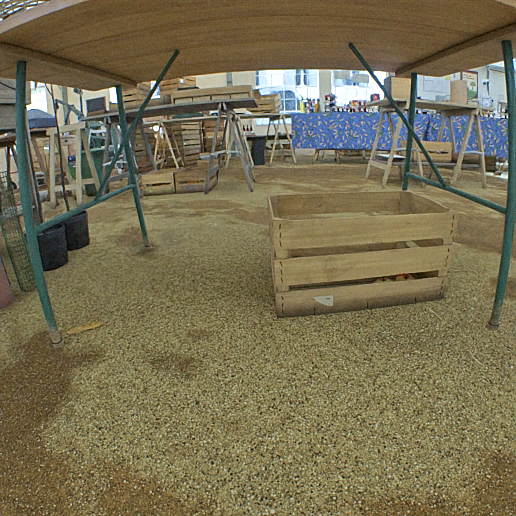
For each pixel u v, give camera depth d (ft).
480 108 7.128
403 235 2.400
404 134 12.756
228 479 1.194
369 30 2.083
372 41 2.372
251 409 1.635
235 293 2.992
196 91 7.312
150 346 2.187
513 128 1.791
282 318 2.556
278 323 2.488
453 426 1.364
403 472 1.161
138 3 1.377
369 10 1.678
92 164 8.197
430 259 2.500
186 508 1.029
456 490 1.002
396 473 1.163
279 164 14.686
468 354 1.905
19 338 2.118
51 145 7.423
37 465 1.078
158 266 3.653
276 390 1.779
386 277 3.140
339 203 3.276
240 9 1.673
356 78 18.762
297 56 2.990
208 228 5.098
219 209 6.349
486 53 2.256
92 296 2.913
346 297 2.548
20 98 1.670
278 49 2.697
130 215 6.248
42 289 1.974
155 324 2.475
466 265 3.306
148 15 1.575
